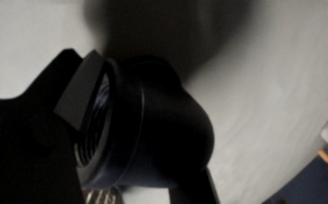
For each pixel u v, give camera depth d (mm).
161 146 60
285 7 118
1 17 61
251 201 559
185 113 69
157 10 90
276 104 196
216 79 134
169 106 66
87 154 73
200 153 70
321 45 171
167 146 61
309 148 507
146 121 56
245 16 110
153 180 65
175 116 65
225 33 113
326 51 185
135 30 92
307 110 266
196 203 79
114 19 84
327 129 408
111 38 90
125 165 51
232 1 101
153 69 95
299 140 355
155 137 58
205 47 114
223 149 203
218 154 206
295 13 125
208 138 74
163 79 89
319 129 419
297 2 119
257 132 216
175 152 63
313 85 221
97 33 85
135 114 51
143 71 93
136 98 53
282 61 154
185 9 94
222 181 271
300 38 147
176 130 64
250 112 180
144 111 57
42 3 66
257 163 295
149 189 195
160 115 61
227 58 126
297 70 176
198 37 108
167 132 61
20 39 70
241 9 106
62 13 73
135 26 91
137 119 51
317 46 169
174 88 84
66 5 71
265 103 183
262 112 192
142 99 54
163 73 95
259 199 636
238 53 127
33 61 79
